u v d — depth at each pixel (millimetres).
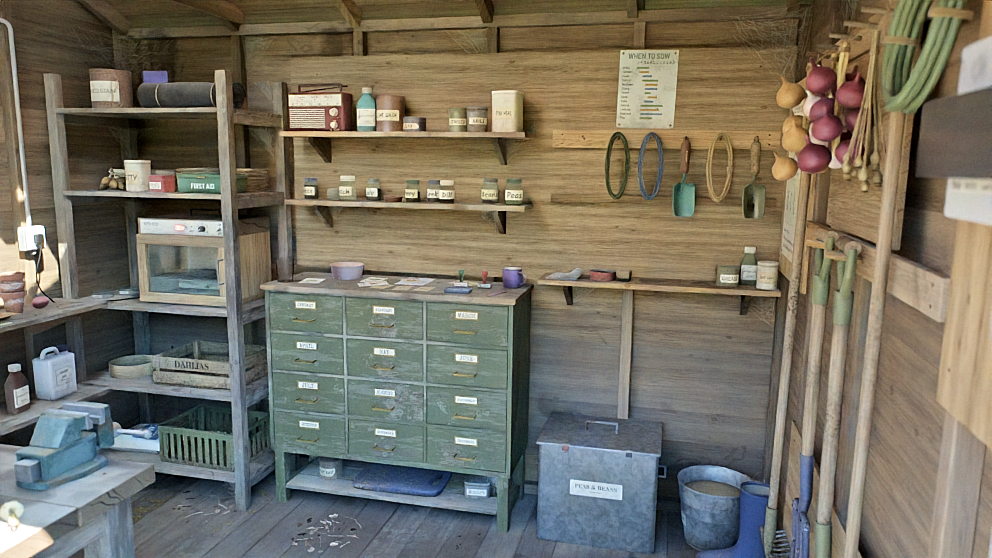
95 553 1440
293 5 3086
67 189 3040
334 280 3082
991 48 818
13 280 2724
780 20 2542
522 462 3145
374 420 2943
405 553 2734
